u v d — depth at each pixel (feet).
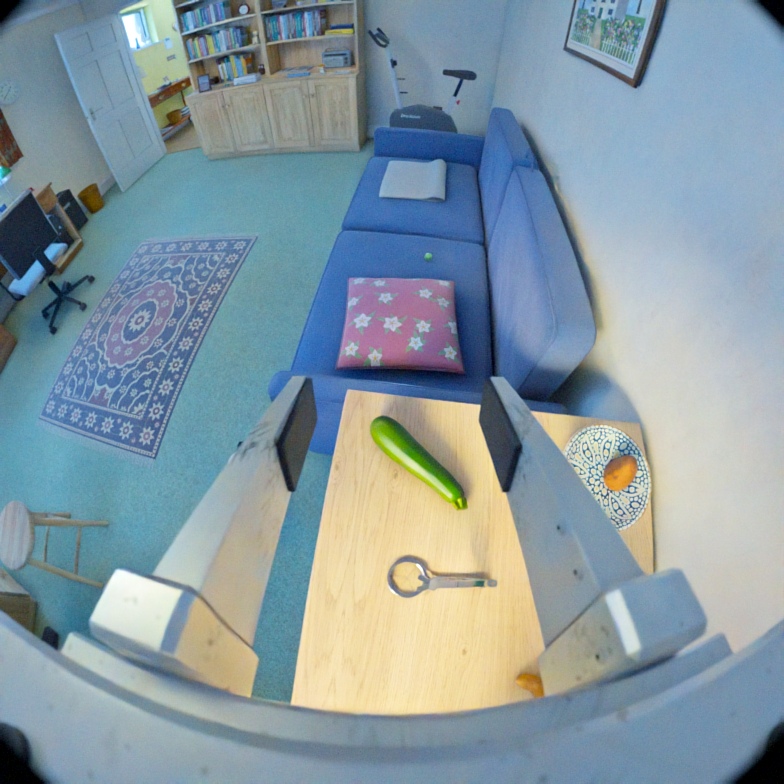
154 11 6.668
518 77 5.100
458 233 4.809
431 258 4.397
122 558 3.662
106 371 5.187
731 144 0.959
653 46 1.282
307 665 1.259
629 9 1.282
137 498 4.132
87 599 3.245
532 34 3.894
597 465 1.741
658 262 1.831
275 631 3.413
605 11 1.614
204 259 6.595
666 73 1.278
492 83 7.482
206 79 6.746
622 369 2.276
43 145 5.610
